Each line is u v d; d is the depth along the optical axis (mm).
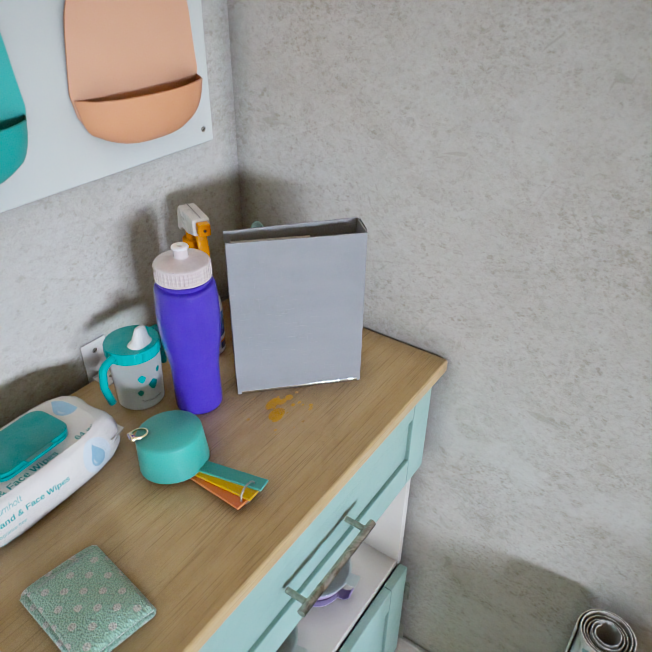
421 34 747
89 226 817
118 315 909
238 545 661
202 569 636
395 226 893
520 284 821
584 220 735
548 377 860
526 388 889
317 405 850
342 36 807
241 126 975
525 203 767
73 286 827
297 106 897
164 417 750
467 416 976
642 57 629
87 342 877
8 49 645
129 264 894
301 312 814
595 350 802
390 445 907
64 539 664
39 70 679
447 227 845
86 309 857
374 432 807
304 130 909
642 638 975
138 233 889
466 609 1197
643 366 774
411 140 818
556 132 709
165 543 661
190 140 893
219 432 803
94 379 887
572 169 717
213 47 892
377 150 854
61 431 701
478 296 866
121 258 879
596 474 886
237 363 837
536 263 794
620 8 621
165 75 812
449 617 1240
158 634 578
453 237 847
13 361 788
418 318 944
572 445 888
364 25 783
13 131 637
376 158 860
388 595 1153
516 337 861
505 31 692
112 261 867
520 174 754
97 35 712
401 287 936
